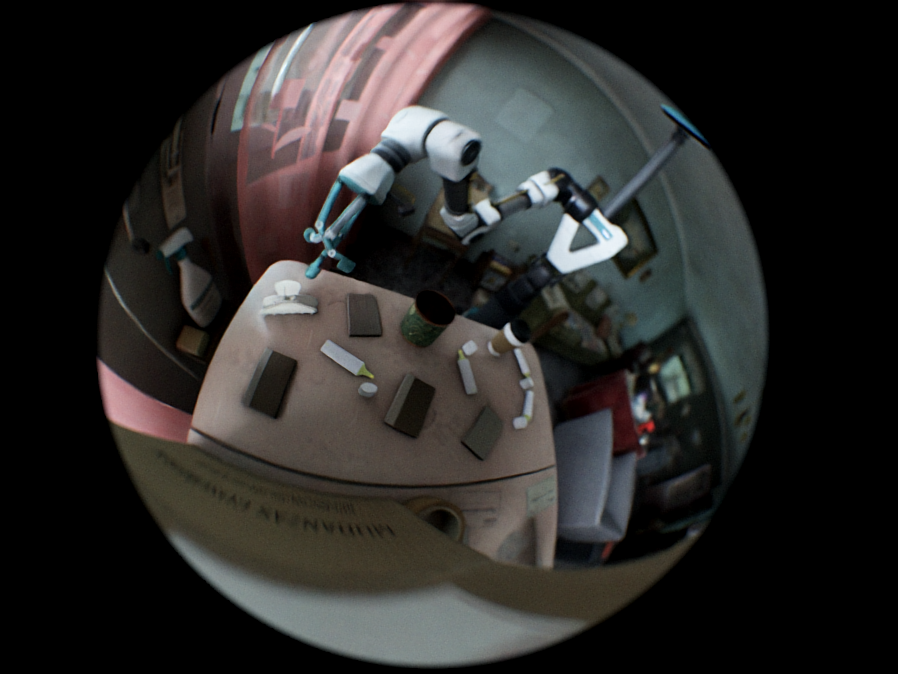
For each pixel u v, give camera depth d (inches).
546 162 43.90
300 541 2.45
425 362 15.65
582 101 19.10
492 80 22.56
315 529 3.44
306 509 4.76
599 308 81.03
